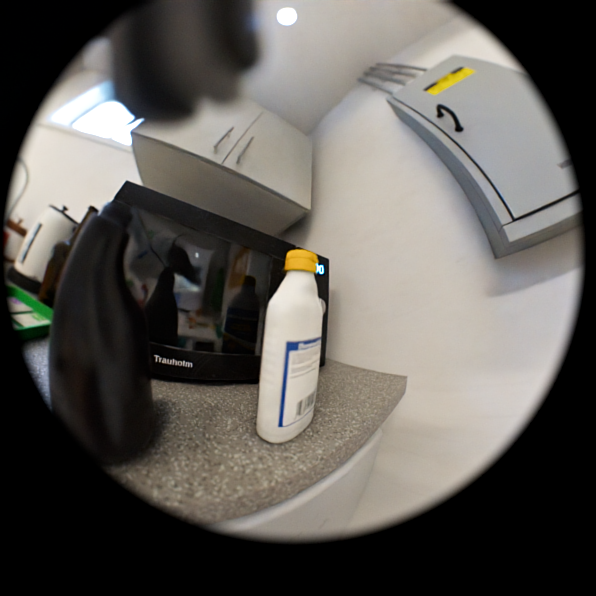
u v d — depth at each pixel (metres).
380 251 0.358
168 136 0.302
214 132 0.419
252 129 0.551
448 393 0.106
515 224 0.063
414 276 0.262
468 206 0.178
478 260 0.149
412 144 0.318
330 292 0.463
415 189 0.301
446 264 0.207
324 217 0.615
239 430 0.078
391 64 0.364
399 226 0.326
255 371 0.191
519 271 0.072
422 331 0.207
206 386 0.143
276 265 0.280
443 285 0.202
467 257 0.170
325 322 0.312
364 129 0.536
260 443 0.066
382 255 0.349
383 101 0.452
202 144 0.378
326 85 0.752
